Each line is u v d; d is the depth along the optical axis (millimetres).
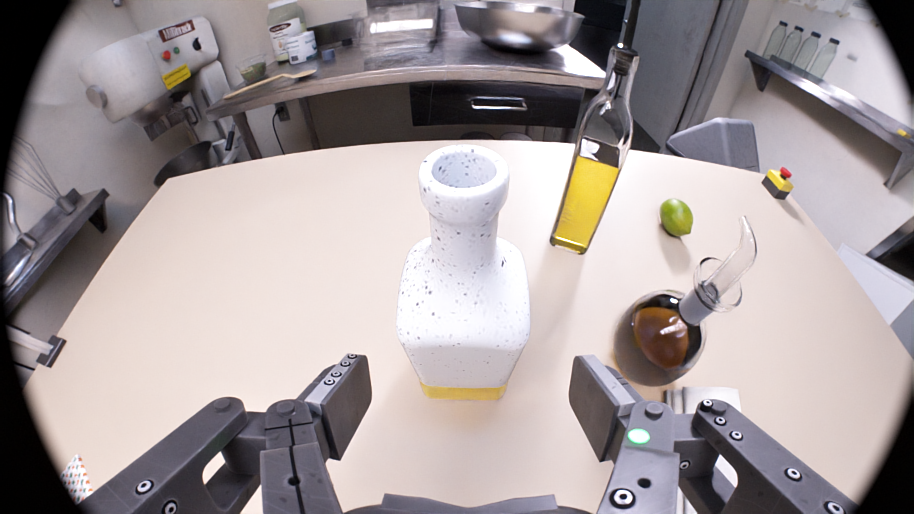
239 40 898
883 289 370
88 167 599
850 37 439
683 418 58
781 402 226
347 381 83
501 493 213
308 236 414
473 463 233
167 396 230
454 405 272
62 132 465
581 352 307
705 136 817
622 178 518
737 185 546
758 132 1057
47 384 180
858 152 529
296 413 58
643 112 1775
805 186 812
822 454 166
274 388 266
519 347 166
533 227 429
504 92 717
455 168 134
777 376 251
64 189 505
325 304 342
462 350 165
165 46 571
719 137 759
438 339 157
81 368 215
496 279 157
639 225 437
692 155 905
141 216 460
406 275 174
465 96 723
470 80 690
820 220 745
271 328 314
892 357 216
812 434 186
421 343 161
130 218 850
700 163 592
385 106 1306
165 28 544
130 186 837
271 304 336
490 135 1322
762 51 876
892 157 405
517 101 737
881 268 387
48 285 446
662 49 1386
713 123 764
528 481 220
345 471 219
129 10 590
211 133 1043
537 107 751
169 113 826
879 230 478
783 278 360
